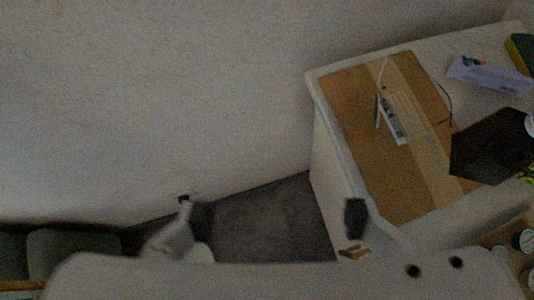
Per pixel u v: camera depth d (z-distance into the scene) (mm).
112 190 736
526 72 343
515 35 352
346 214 149
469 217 317
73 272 98
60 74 303
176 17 296
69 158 499
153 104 440
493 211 312
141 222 1214
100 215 927
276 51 413
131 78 365
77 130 427
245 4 310
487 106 357
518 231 294
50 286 92
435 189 331
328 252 1142
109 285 95
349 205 142
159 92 417
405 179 341
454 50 392
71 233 844
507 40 370
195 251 1194
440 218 323
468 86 370
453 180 330
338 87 393
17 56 246
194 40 341
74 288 92
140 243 1263
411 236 323
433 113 362
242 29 349
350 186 372
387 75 389
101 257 107
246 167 906
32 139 396
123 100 403
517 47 349
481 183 322
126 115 441
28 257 691
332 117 386
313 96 417
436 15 415
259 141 733
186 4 284
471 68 330
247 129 643
